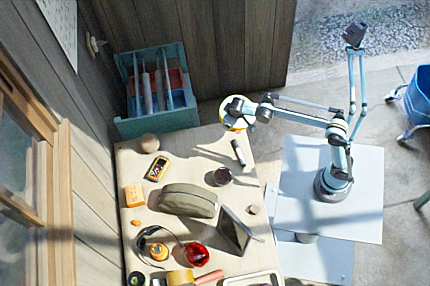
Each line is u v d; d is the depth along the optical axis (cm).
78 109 143.7
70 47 144.8
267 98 142.2
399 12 317.3
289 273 230.7
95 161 153.1
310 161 181.4
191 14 215.7
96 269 127.5
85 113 151.9
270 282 154.3
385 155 261.3
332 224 167.6
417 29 308.2
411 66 292.2
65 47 138.4
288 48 255.3
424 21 311.6
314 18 319.1
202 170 178.2
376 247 234.8
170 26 220.1
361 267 230.2
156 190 175.4
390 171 256.0
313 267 231.2
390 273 227.1
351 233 165.2
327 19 317.9
